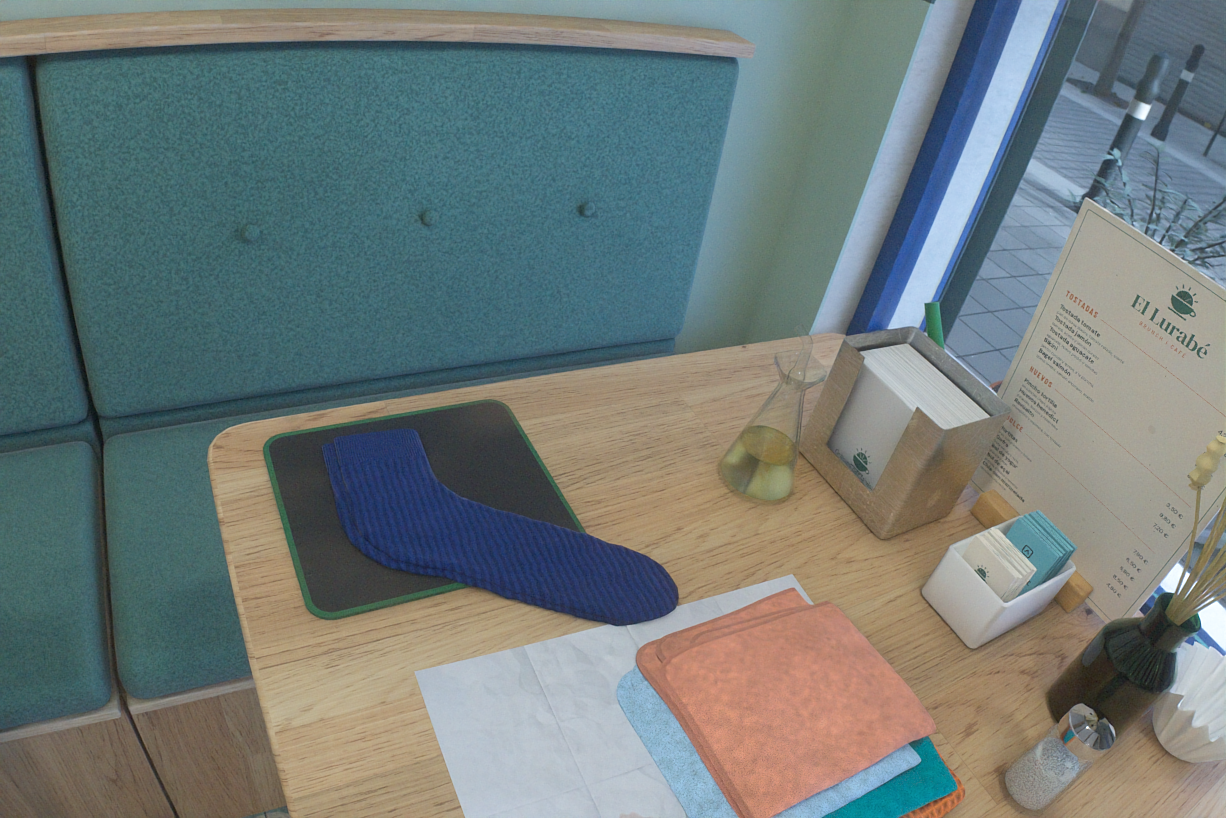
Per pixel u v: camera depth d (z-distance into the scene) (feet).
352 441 2.090
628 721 1.656
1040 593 1.942
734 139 4.127
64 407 3.019
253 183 2.918
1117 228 1.787
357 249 3.275
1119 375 1.886
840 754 1.539
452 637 1.740
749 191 4.402
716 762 1.539
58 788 2.643
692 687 1.658
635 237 3.894
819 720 1.601
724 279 4.753
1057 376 2.064
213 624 2.618
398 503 1.956
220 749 2.924
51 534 2.735
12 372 2.833
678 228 3.982
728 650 1.730
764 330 4.975
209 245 2.967
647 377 2.621
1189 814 1.644
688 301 4.307
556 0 3.239
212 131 2.736
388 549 1.840
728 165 4.221
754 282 4.885
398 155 3.129
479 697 1.637
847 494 2.305
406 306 3.535
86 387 3.170
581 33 3.146
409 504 1.960
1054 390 2.084
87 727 2.510
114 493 2.959
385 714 1.564
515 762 1.538
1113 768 1.728
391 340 3.596
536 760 1.550
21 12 2.344
